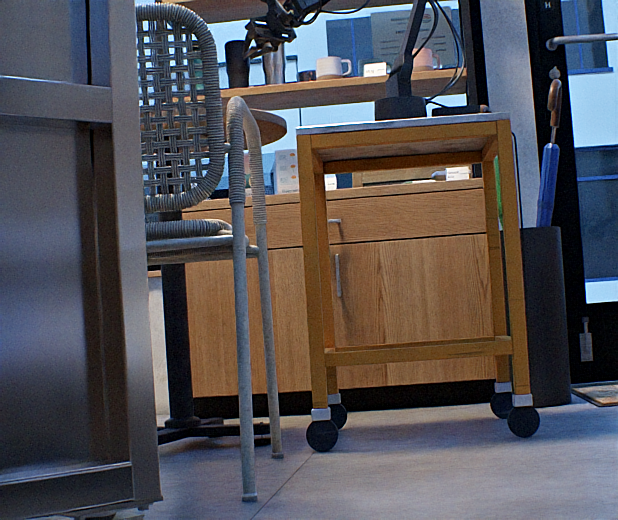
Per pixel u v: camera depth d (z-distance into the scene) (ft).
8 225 3.553
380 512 5.246
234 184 6.228
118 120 3.752
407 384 10.967
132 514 3.806
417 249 10.949
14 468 3.490
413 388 11.120
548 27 12.263
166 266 8.809
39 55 3.686
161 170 6.239
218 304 11.172
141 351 3.743
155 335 12.414
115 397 3.729
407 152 9.204
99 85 3.786
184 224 6.231
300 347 11.049
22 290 3.572
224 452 8.229
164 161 6.236
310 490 6.098
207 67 6.165
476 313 10.848
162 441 8.260
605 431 7.705
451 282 10.893
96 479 3.567
